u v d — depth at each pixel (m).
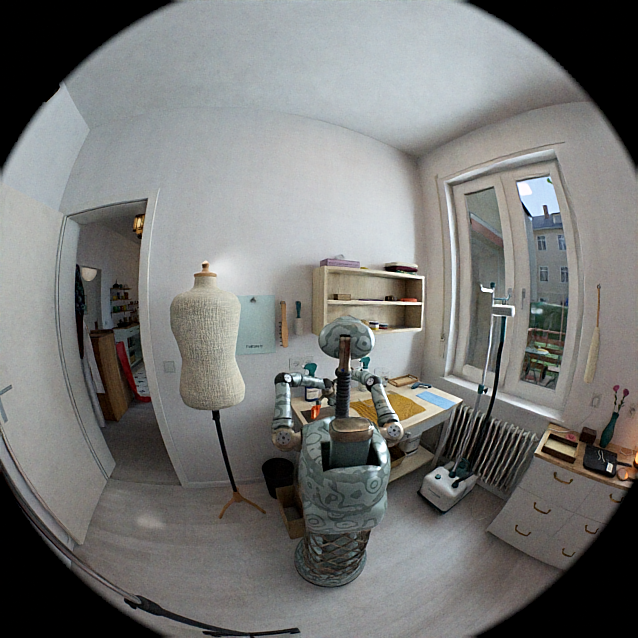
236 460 1.327
